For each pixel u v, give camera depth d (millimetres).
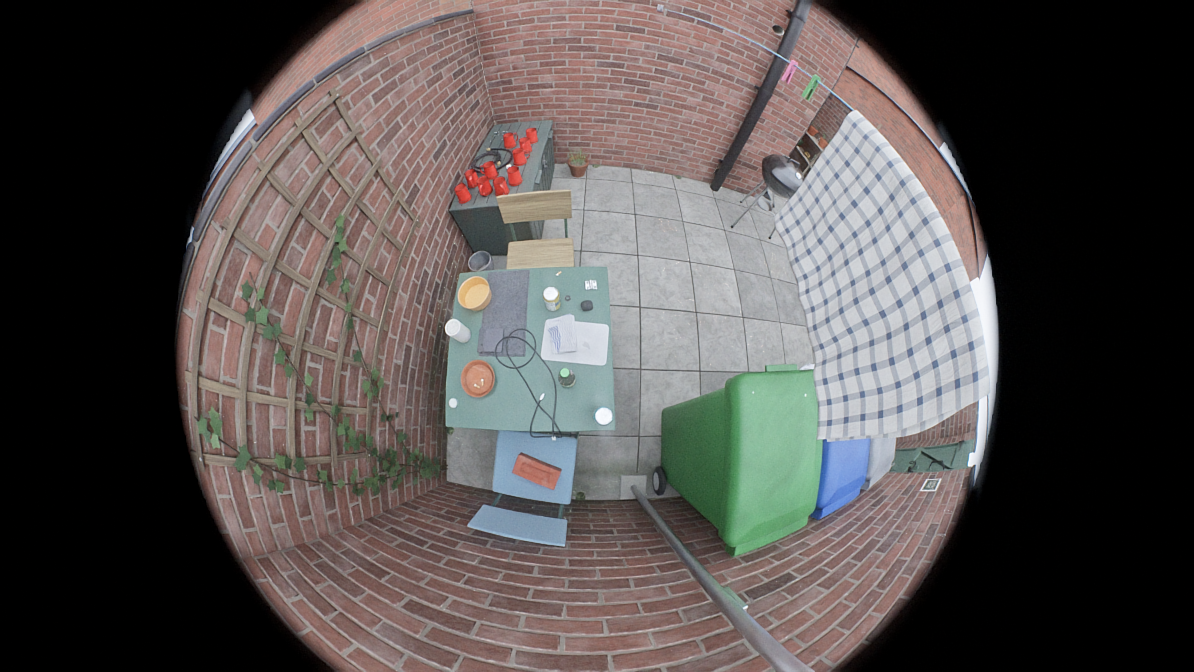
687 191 2203
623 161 2173
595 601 510
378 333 882
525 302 1063
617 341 1788
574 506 1390
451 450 1557
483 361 971
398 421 1045
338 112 287
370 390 826
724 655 186
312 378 493
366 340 825
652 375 1737
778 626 205
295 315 427
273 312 327
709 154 1887
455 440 1577
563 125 1762
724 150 1786
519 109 1552
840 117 1152
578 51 1000
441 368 1534
